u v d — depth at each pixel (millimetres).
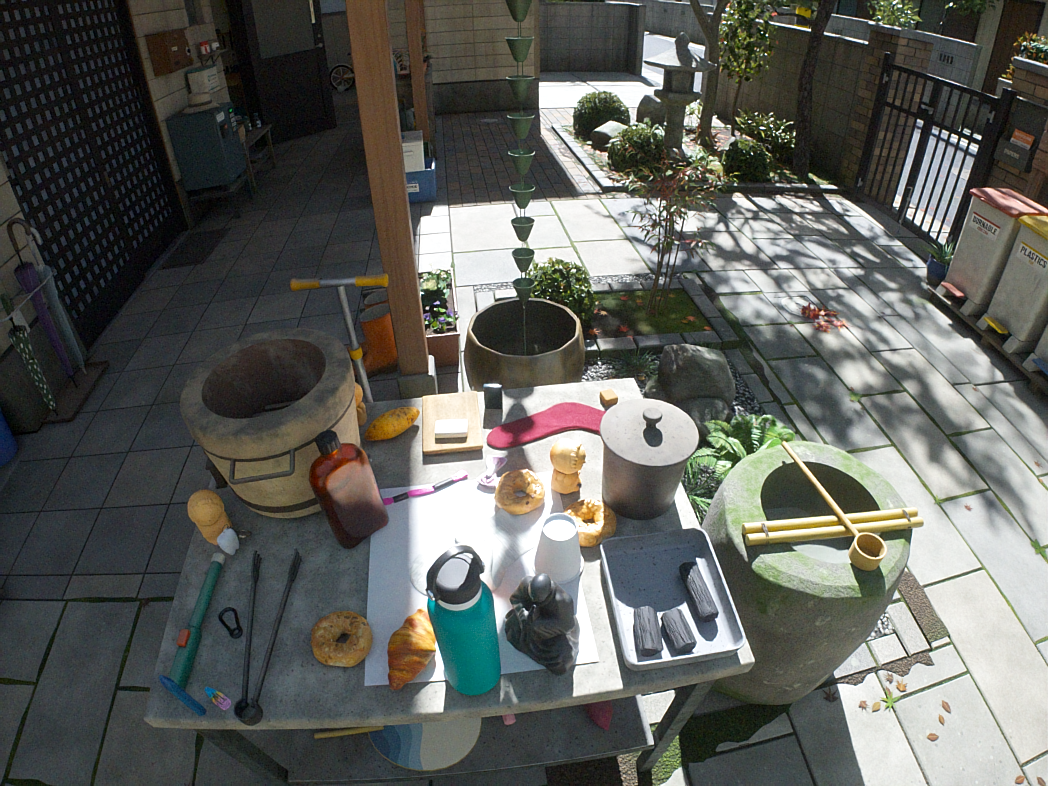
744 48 4757
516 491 943
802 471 1089
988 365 2322
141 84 3061
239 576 822
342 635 750
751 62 5070
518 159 1471
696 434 836
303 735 1025
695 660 693
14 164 1978
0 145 1873
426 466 1003
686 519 895
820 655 991
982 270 2413
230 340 2602
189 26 3758
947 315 2682
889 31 3210
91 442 2054
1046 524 1583
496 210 3749
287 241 3505
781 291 2846
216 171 3680
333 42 8214
